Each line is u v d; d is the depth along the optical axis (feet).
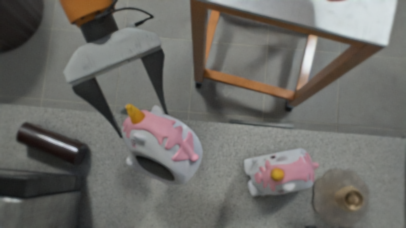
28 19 5.665
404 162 2.830
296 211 2.778
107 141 2.846
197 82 5.661
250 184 2.728
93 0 1.994
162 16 6.078
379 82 5.937
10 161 2.823
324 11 2.890
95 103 2.166
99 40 2.084
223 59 5.982
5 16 5.128
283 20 2.894
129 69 5.955
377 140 2.852
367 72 5.959
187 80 5.933
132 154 2.188
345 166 2.824
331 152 2.839
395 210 2.781
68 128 2.858
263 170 2.460
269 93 5.217
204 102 5.885
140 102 5.882
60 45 6.006
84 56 2.089
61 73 5.943
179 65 5.966
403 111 5.874
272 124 3.256
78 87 2.134
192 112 5.867
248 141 2.848
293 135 2.856
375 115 5.864
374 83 5.934
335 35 2.911
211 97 5.896
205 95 5.901
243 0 2.900
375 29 2.871
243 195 2.793
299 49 6.012
